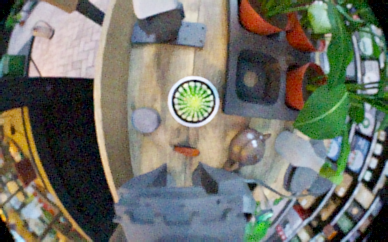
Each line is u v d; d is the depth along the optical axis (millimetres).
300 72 201
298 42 207
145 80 304
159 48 285
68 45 900
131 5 208
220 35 278
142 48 283
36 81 127
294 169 380
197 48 287
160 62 294
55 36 821
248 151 264
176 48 286
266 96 304
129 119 328
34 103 132
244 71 298
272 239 1789
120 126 286
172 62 295
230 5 209
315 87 181
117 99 261
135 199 67
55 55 905
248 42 233
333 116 107
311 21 102
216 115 328
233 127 337
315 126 128
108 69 206
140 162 360
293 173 358
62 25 793
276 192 258
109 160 234
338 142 829
